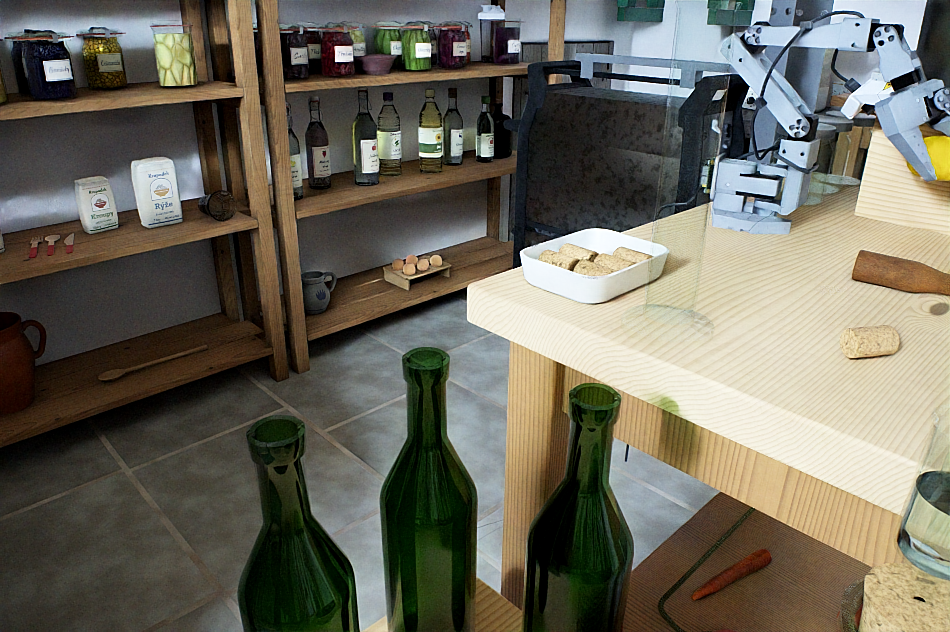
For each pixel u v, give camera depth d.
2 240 1.555
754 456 0.529
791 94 0.793
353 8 2.203
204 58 1.880
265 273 1.887
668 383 0.515
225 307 2.161
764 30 0.753
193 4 1.815
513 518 0.752
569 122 2.101
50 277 1.812
